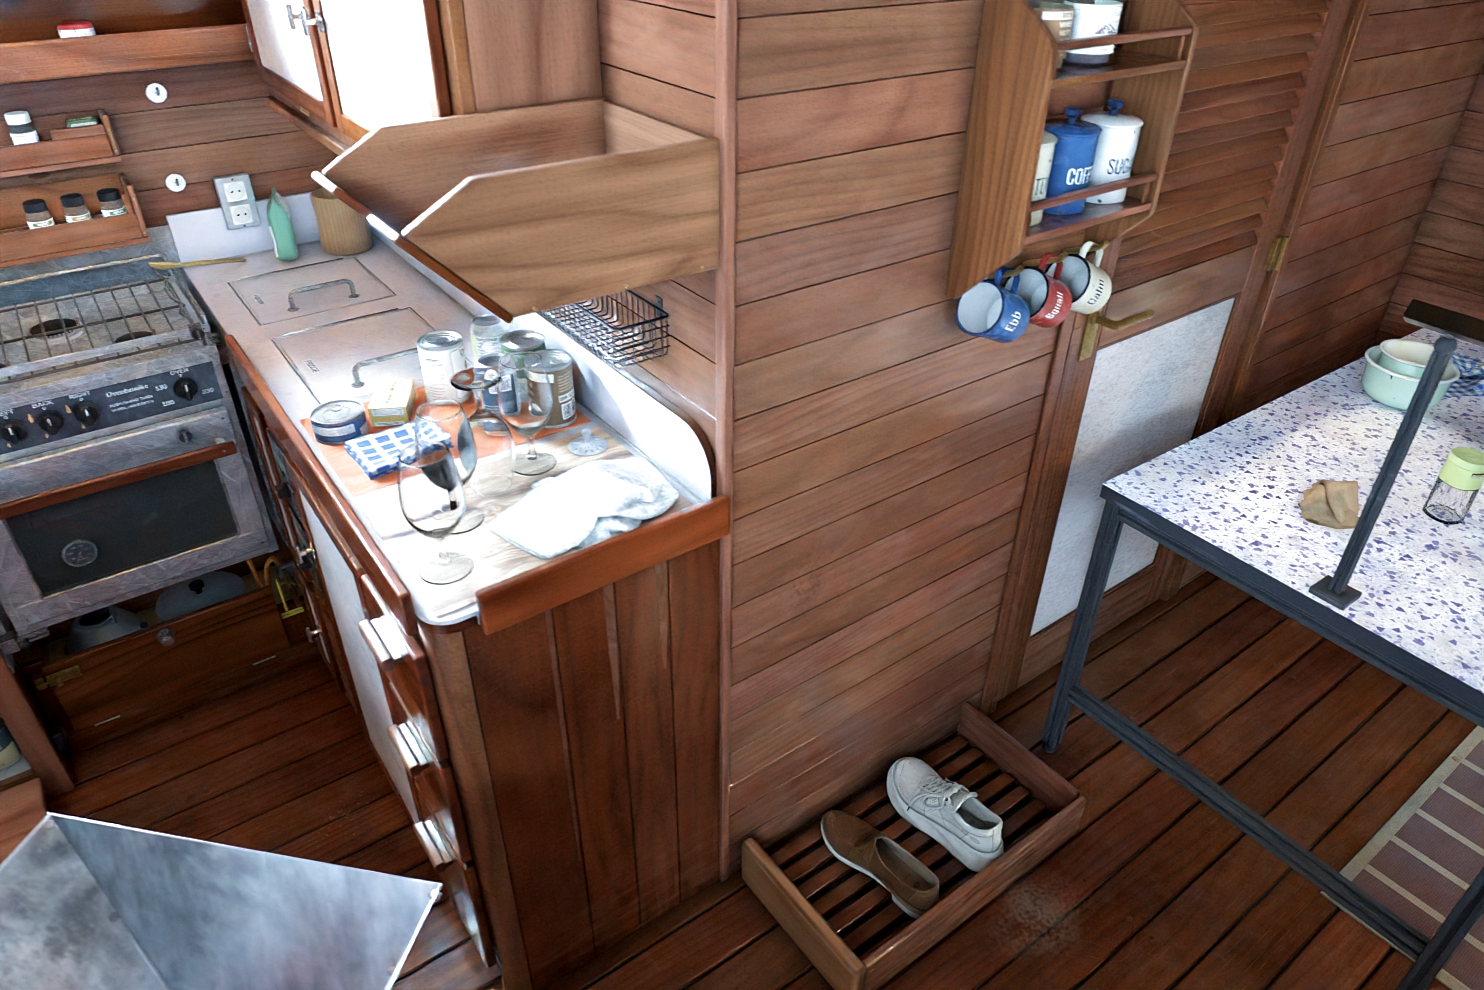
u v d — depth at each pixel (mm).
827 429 1529
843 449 1576
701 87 1174
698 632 1571
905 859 1942
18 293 2125
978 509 1916
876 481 1670
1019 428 1871
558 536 1371
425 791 1618
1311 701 2422
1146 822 2110
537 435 1644
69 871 1141
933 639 2048
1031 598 2244
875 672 1966
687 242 1210
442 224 1013
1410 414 1411
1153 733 2327
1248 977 1815
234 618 2286
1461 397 2215
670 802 1744
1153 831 2090
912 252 1460
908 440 1671
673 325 1414
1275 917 1921
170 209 2232
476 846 1518
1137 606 2665
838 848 1975
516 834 1529
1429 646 1501
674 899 1905
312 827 2067
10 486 1790
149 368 1867
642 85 1277
